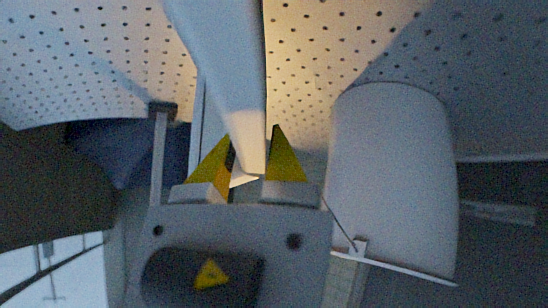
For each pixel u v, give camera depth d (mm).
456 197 115
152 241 99
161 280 76
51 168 733
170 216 96
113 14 72
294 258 67
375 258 185
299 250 67
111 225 2694
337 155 218
